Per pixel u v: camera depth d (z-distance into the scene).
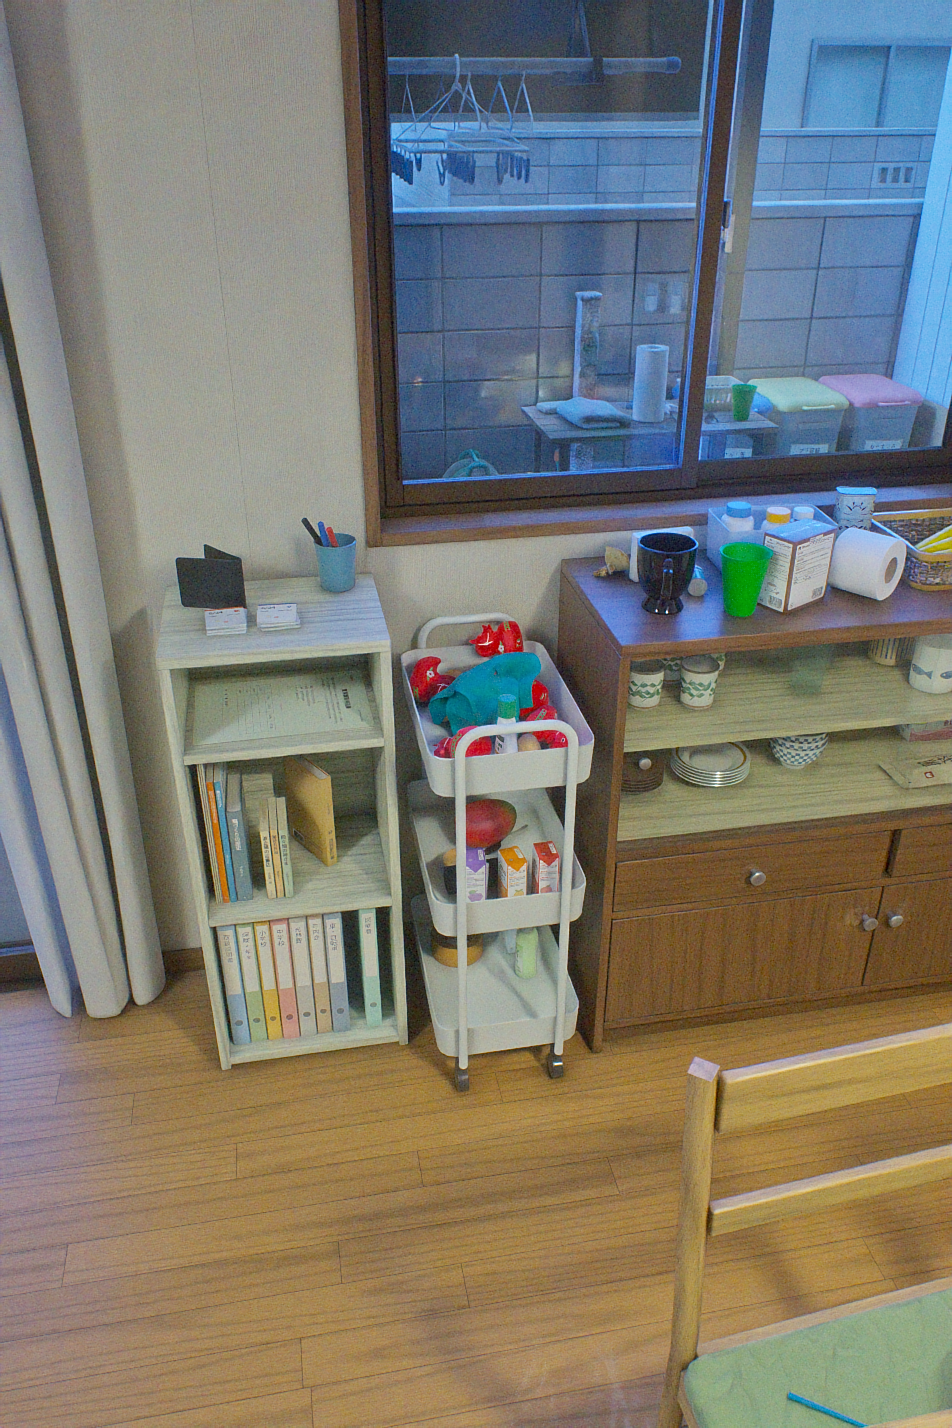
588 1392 1.585
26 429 1.770
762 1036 2.187
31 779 1.935
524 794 2.244
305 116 1.631
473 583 2.044
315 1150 1.951
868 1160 1.931
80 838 2.163
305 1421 1.551
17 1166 1.923
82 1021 2.225
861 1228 1.814
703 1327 1.668
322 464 1.885
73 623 1.813
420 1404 1.571
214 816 1.885
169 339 1.744
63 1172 1.912
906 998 2.278
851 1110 2.026
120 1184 1.890
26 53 1.532
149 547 1.899
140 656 1.993
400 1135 1.979
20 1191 1.879
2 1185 1.889
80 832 2.006
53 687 1.929
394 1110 2.028
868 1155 1.940
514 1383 1.596
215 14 1.550
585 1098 2.052
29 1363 1.623
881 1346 1.201
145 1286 1.728
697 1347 1.241
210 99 1.598
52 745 1.908
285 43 1.582
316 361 1.802
